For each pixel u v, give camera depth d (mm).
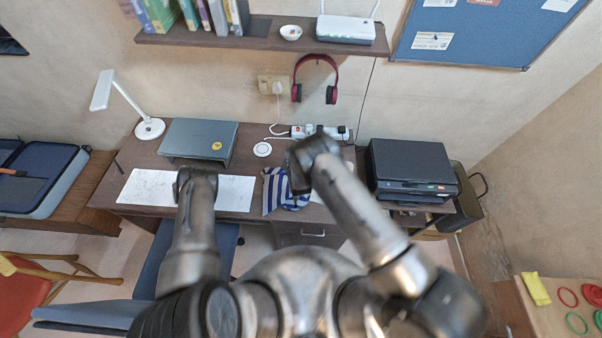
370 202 357
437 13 729
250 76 998
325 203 408
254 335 338
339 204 366
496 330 1206
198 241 359
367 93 1035
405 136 1266
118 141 1484
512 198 1174
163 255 1126
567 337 704
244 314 352
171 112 1221
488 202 1326
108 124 1340
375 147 1142
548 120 1018
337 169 393
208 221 410
